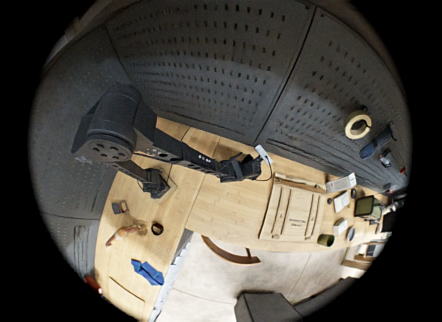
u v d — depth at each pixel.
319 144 0.450
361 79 0.148
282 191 0.566
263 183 0.613
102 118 0.087
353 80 0.170
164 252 0.435
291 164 0.659
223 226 0.518
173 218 0.525
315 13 0.101
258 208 0.557
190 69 0.376
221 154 0.680
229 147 0.699
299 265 0.945
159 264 0.395
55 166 0.178
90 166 0.393
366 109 0.194
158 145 0.170
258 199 0.577
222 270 1.010
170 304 0.607
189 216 0.535
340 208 0.476
